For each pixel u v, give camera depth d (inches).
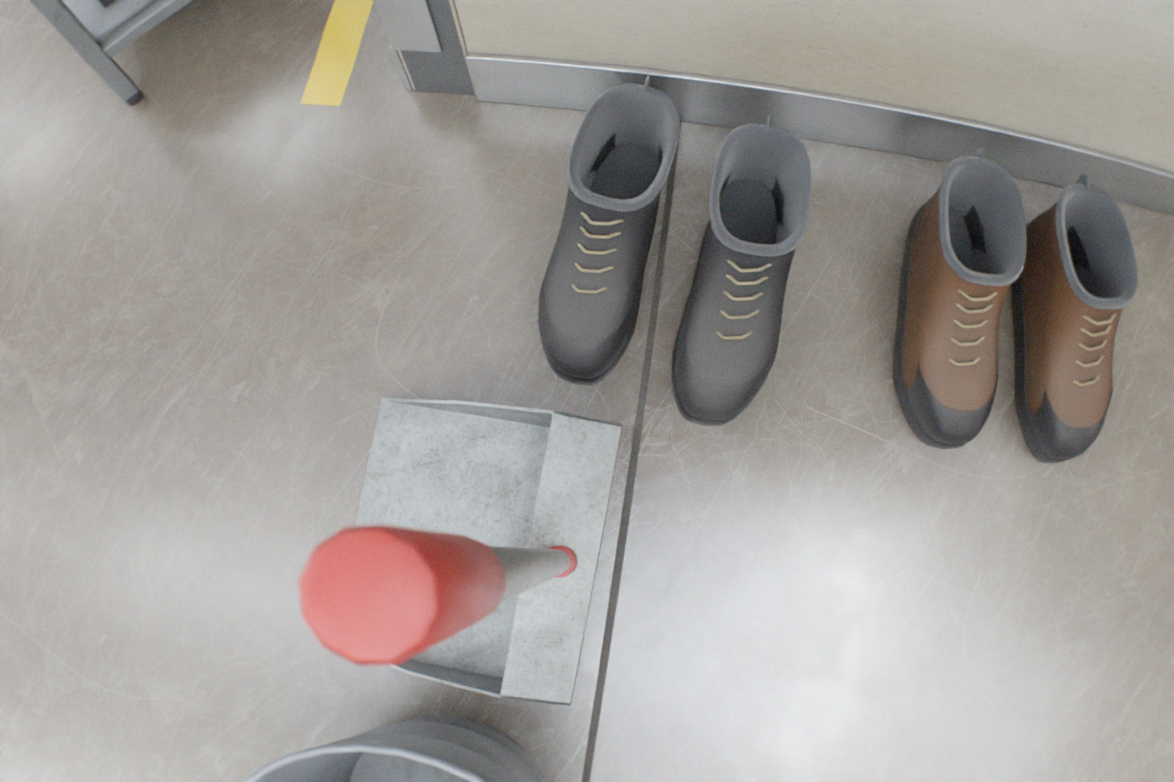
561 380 36.53
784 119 37.02
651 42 32.97
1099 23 25.42
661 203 37.94
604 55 34.40
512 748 31.62
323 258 37.65
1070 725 33.33
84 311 37.39
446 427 36.08
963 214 36.17
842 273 37.29
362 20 39.99
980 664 34.04
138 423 36.35
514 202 38.02
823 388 36.36
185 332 37.11
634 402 36.33
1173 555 34.67
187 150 38.84
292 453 36.05
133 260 37.82
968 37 28.65
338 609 5.74
